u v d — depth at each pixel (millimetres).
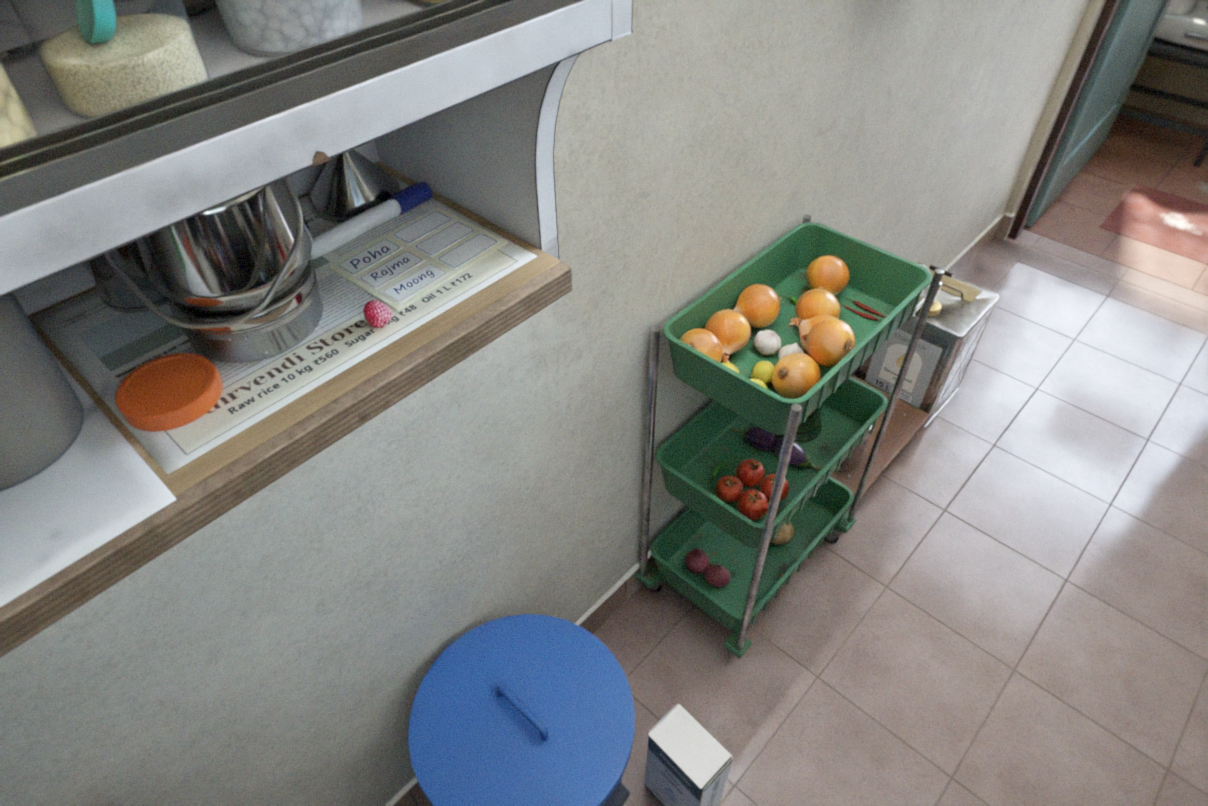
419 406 966
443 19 387
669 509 1779
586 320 1150
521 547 1340
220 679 936
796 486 1561
